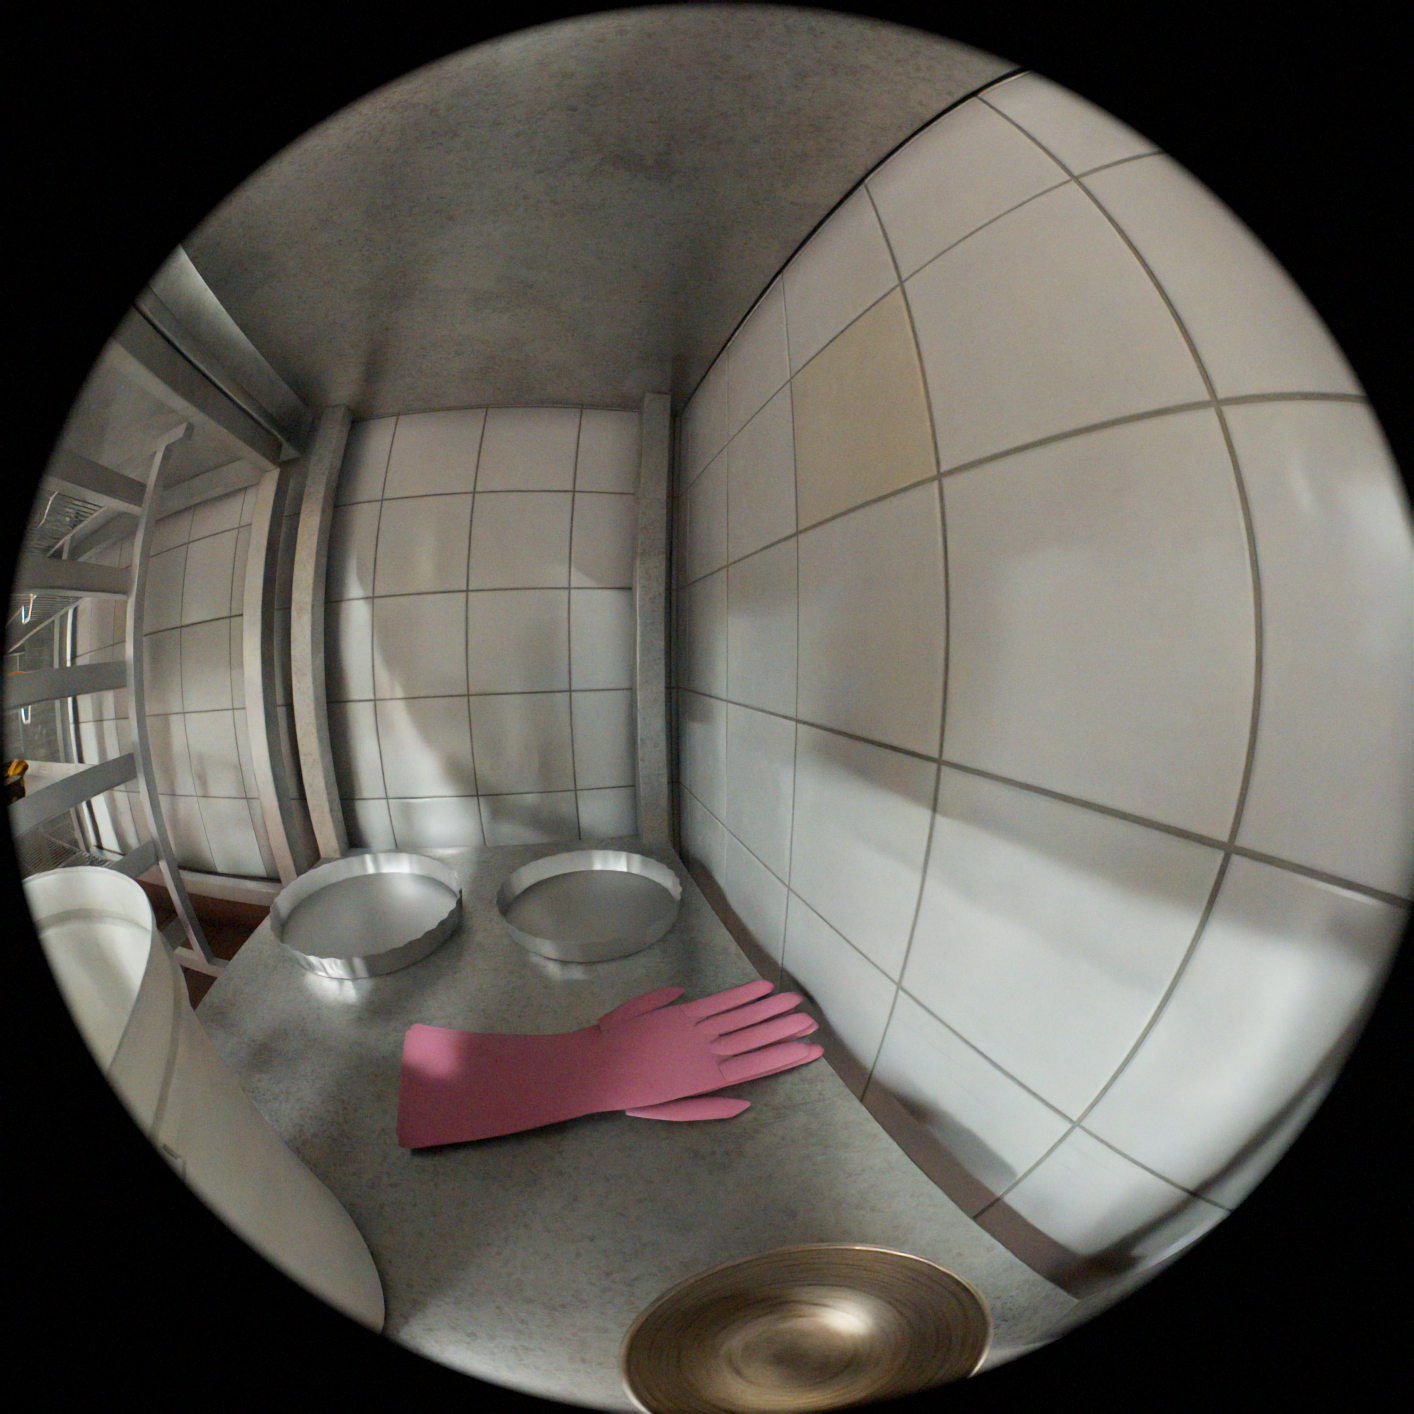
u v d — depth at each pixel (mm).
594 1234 99
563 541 588
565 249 234
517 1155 143
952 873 199
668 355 445
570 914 421
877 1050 242
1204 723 85
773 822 392
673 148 124
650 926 373
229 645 399
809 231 223
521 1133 161
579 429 569
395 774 539
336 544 460
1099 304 75
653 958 363
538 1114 173
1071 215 53
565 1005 289
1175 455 77
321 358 258
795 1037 261
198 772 381
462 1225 80
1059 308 93
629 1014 274
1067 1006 122
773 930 396
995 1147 126
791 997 299
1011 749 168
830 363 255
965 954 184
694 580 582
